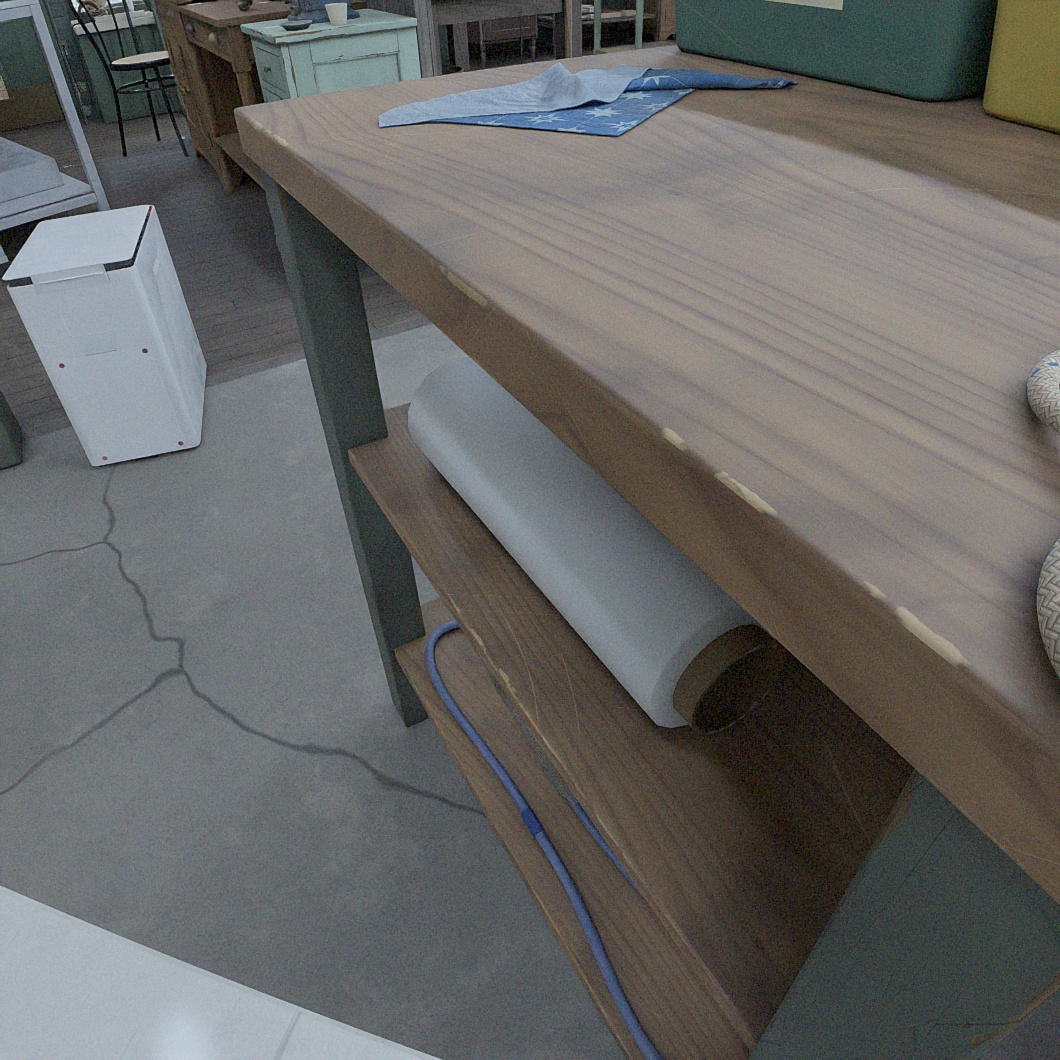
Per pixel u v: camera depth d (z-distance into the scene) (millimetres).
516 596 666
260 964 924
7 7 2336
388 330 2237
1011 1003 200
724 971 430
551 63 762
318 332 753
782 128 532
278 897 988
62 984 186
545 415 312
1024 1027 833
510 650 620
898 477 220
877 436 237
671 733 555
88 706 1235
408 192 443
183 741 1179
